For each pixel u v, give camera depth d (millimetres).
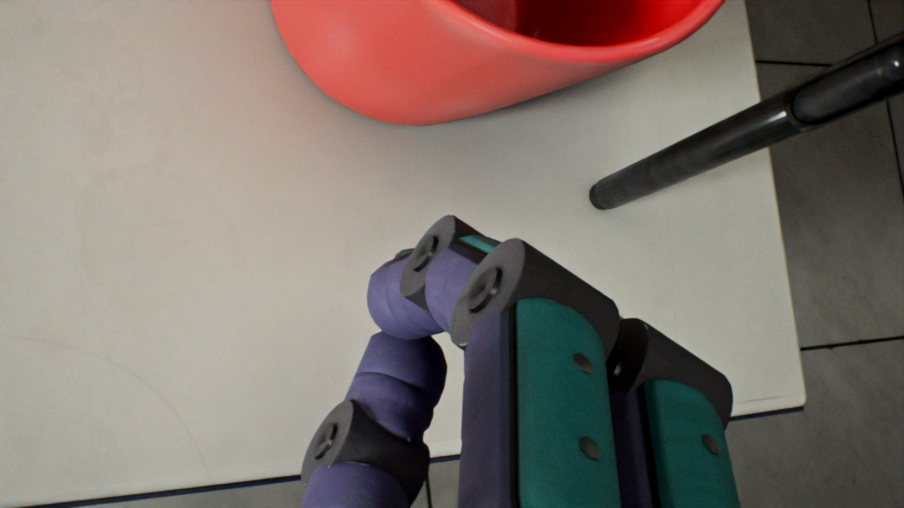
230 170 290
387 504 133
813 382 1503
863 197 1603
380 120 305
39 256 266
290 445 283
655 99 351
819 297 1533
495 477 82
